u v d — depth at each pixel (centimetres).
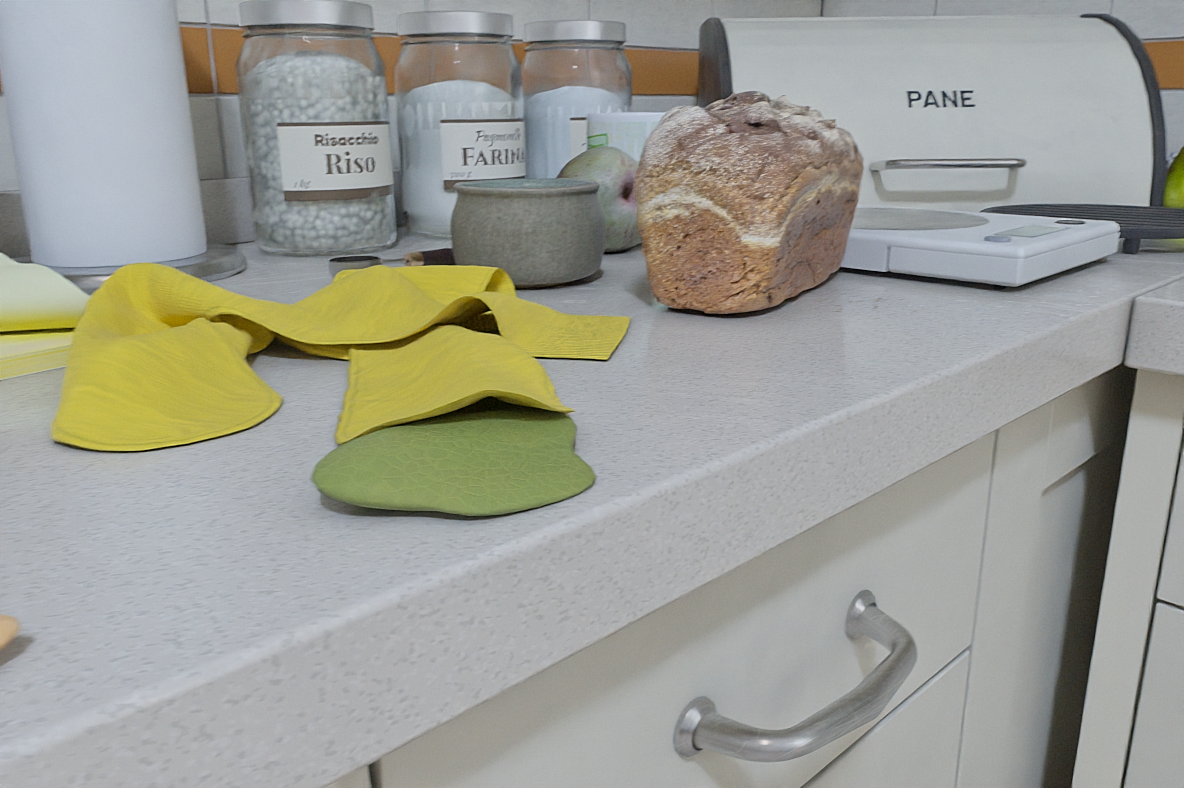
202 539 23.3
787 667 37.7
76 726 16.4
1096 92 83.0
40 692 17.2
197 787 18.2
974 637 51.5
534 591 23.6
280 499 25.6
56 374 38.1
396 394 34.2
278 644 18.9
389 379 36.0
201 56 72.3
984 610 51.6
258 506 25.2
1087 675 71.6
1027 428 50.8
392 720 21.2
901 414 35.5
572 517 24.4
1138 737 58.3
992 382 40.8
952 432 39.0
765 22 91.4
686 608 32.1
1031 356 43.3
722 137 44.7
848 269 60.7
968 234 56.5
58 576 21.5
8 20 52.8
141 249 57.0
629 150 71.0
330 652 19.7
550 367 38.4
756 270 45.2
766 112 46.9
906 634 38.5
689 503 27.4
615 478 26.9
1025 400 43.9
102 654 18.4
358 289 43.8
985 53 85.4
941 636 48.1
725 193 44.0
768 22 91.4
